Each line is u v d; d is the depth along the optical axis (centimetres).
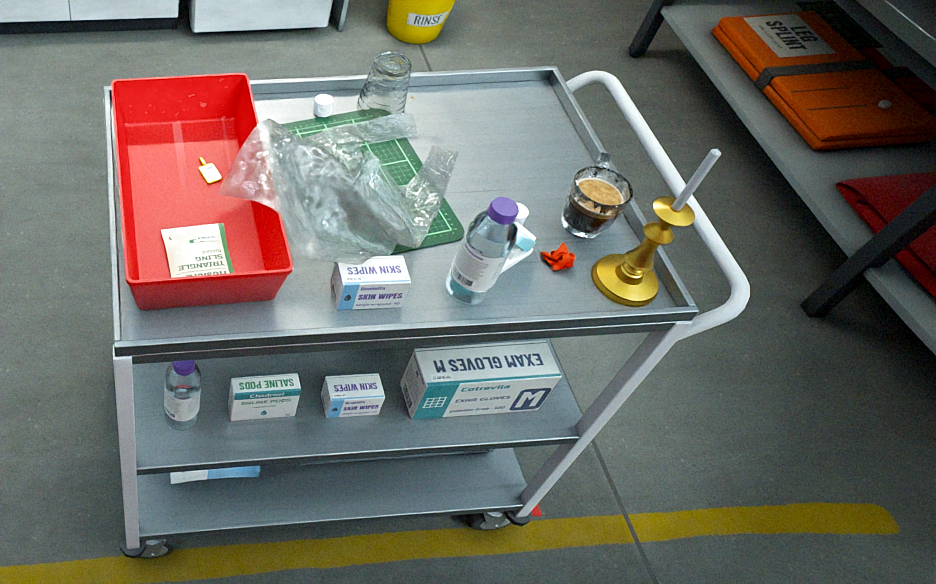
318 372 153.0
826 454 200.0
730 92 249.3
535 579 179.0
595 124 271.0
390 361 155.0
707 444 200.3
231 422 146.1
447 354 142.8
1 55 285.4
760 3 278.5
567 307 120.6
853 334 221.9
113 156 137.5
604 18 307.7
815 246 240.6
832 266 236.1
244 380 141.2
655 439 200.7
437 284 122.5
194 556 179.8
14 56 285.3
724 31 262.5
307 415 147.4
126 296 119.5
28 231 235.8
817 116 234.5
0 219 238.4
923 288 204.9
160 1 280.1
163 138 140.1
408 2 282.7
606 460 196.8
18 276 225.6
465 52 293.2
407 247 126.4
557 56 292.9
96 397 203.0
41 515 184.5
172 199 131.2
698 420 204.2
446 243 127.6
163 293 113.8
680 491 192.6
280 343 114.4
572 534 185.5
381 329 114.3
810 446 201.1
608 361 214.1
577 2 313.7
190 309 118.3
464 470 173.2
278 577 177.6
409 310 119.4
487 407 146.8
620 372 133.4
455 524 186.0
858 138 233.5
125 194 124.4
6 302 220.1
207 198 131.6
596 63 291.0
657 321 118.9
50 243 233.2
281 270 112.2
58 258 229.9
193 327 116.4
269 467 172.2
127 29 295.9
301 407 148.3
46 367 207.9
